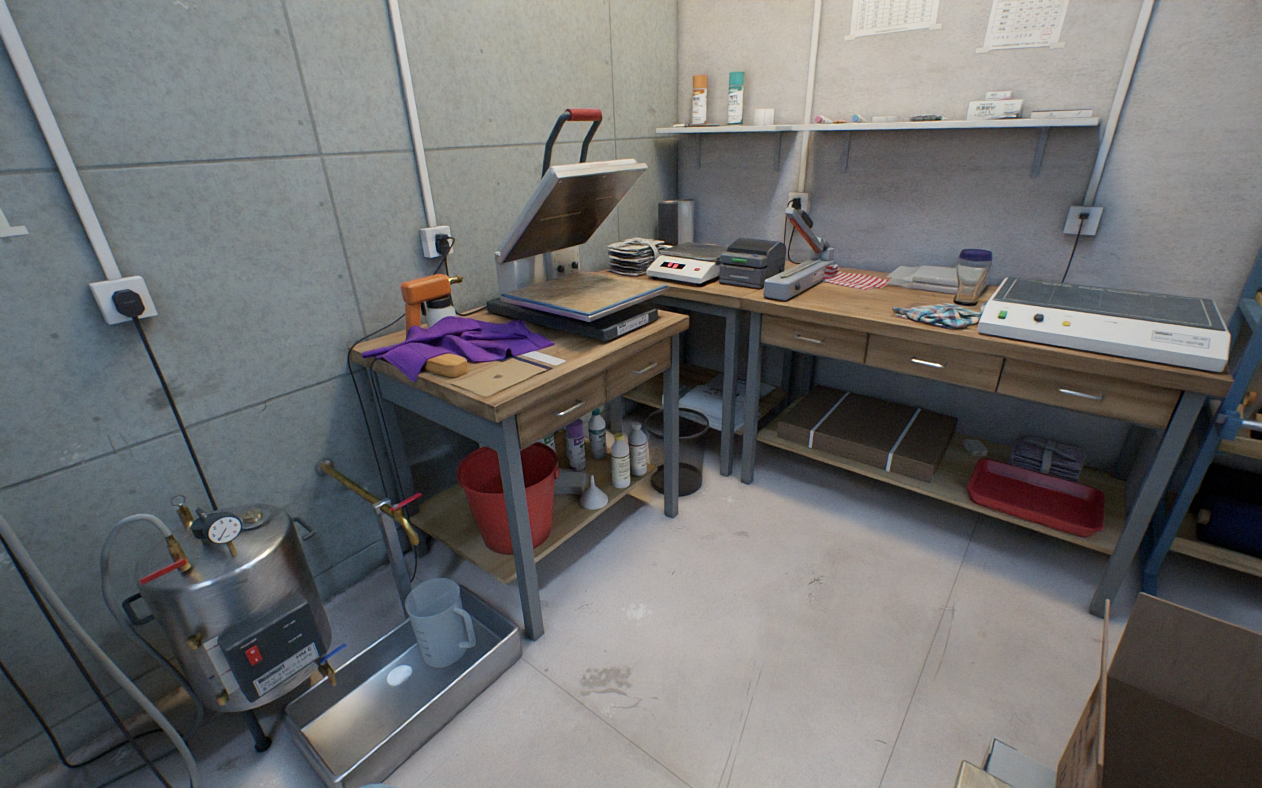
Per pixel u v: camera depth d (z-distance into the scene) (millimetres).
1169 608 720
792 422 2305
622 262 2386
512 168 1998
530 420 1421
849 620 1704
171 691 1538
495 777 1316
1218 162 1654
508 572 1672
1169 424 1435
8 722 1285
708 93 2533
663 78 2516
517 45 1893
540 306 1654
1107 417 1517
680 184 2785
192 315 1370
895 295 2012
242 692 1287
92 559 1333
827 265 2195
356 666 1505
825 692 1491
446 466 2091
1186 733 736
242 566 1203
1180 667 723
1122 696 769
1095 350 1469
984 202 2041
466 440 2135
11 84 1062
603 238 2462
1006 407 2236
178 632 1196
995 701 1456
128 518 1103
